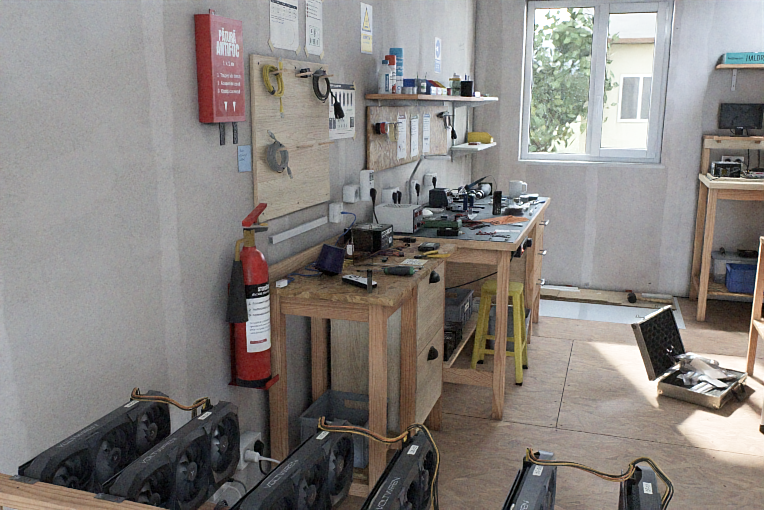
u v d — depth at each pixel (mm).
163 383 1809
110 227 1576
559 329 4446
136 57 1621
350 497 2537
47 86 1375
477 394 3444
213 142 1954
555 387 3534
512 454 2855
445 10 4350
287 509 936
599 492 2578
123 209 1614
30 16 1324
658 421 3160
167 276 1793
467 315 3782
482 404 3329
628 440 2979
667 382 3459
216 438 1107
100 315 1565
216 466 1104
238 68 1964
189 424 1055
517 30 5184
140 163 1661
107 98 1539
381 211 3172
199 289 1938
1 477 947
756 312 3636
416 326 2560
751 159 4882
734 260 4715
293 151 2406
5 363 1325
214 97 1859
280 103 2246
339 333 2657
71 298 1477
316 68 2539
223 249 2044
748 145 4717
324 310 2226
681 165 5025
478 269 4224
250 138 2150
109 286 1587
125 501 891
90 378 1548
